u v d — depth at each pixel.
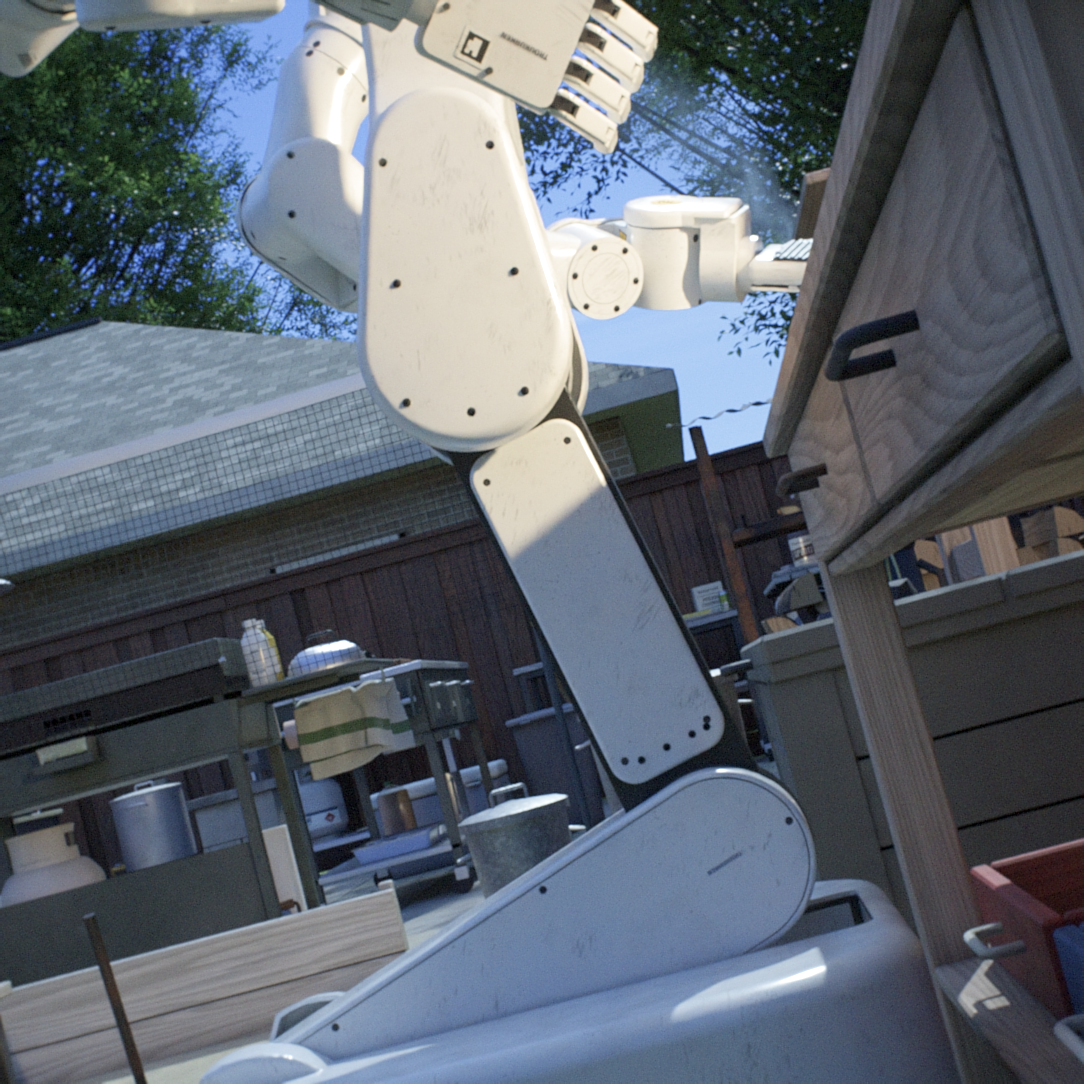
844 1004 1.228
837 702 2.300
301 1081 1.338
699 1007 1.228
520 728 9.351
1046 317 0.644
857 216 0.969
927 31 0.691
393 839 7.864
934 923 1.923
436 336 1.408
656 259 1.817
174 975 4.492
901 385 1.021
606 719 1.435
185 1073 4.112
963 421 0.865
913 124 0.817
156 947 5.456
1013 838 2.279
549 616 1.443
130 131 29.511
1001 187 0.656
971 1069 1.912
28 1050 4.510
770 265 1.782
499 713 11.925
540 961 1.388
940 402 0.907
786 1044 1.214
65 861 5.641
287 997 4.469
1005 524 3.860
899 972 1.263
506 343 1.404
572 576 1.444
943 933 1.922
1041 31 0.586
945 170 0.746
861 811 2.290
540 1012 1.360
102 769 5.476
